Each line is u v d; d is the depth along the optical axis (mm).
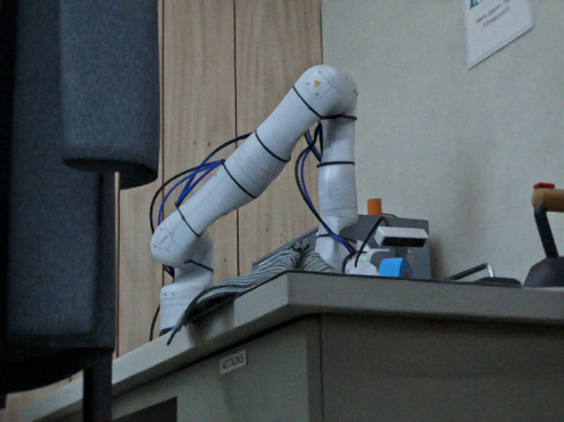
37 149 1037
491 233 2448
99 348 1107
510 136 2415
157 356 1889
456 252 2559
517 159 2388
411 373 1543
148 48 990
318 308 1492
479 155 2510
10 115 1201
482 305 1569
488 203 2466
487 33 2514
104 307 1065
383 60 2920
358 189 2982
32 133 1042
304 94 2397
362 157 2976
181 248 2504
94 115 961
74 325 987
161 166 2985
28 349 1145
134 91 975
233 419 1691
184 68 3070
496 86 2475
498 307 1577
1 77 1221
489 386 1580
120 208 2920
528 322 1613
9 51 1218
